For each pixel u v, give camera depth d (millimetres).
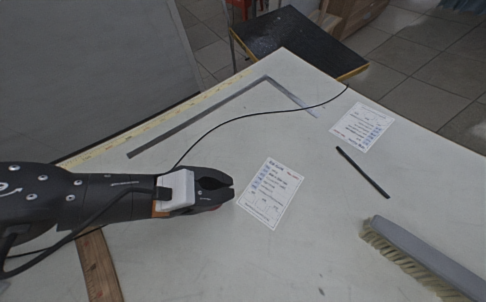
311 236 392
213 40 2244
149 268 378
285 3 1712
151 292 361
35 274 390
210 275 366
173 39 1305
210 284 360
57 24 994
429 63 1856
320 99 584
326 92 598
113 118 1410
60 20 991
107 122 1405
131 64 1252
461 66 1807
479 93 1648
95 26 1060
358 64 962
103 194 232
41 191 206
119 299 355
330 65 971
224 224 409
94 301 357
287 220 408
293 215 413
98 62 1155
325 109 563
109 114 1376
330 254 376
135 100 1415
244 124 547
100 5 1027
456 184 440
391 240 335
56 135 1289
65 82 1137
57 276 385
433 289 345
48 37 1004
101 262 384
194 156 498
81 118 1297
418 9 2276
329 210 416
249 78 647
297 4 1810
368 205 420
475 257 376
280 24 1177
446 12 2199
